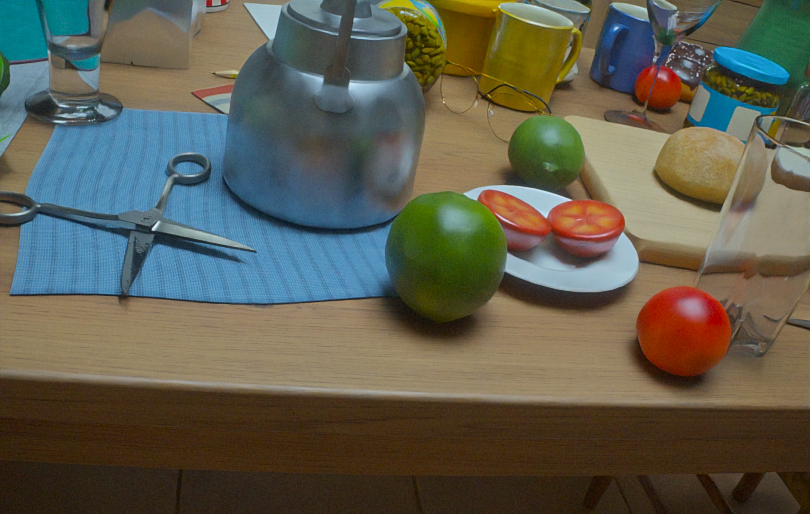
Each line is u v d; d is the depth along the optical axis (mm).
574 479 1422
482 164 668
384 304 463
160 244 463
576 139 617
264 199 504
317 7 492
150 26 677
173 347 391
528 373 435
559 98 872
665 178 646
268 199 502
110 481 1198
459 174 640
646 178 664
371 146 487
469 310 440
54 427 462
